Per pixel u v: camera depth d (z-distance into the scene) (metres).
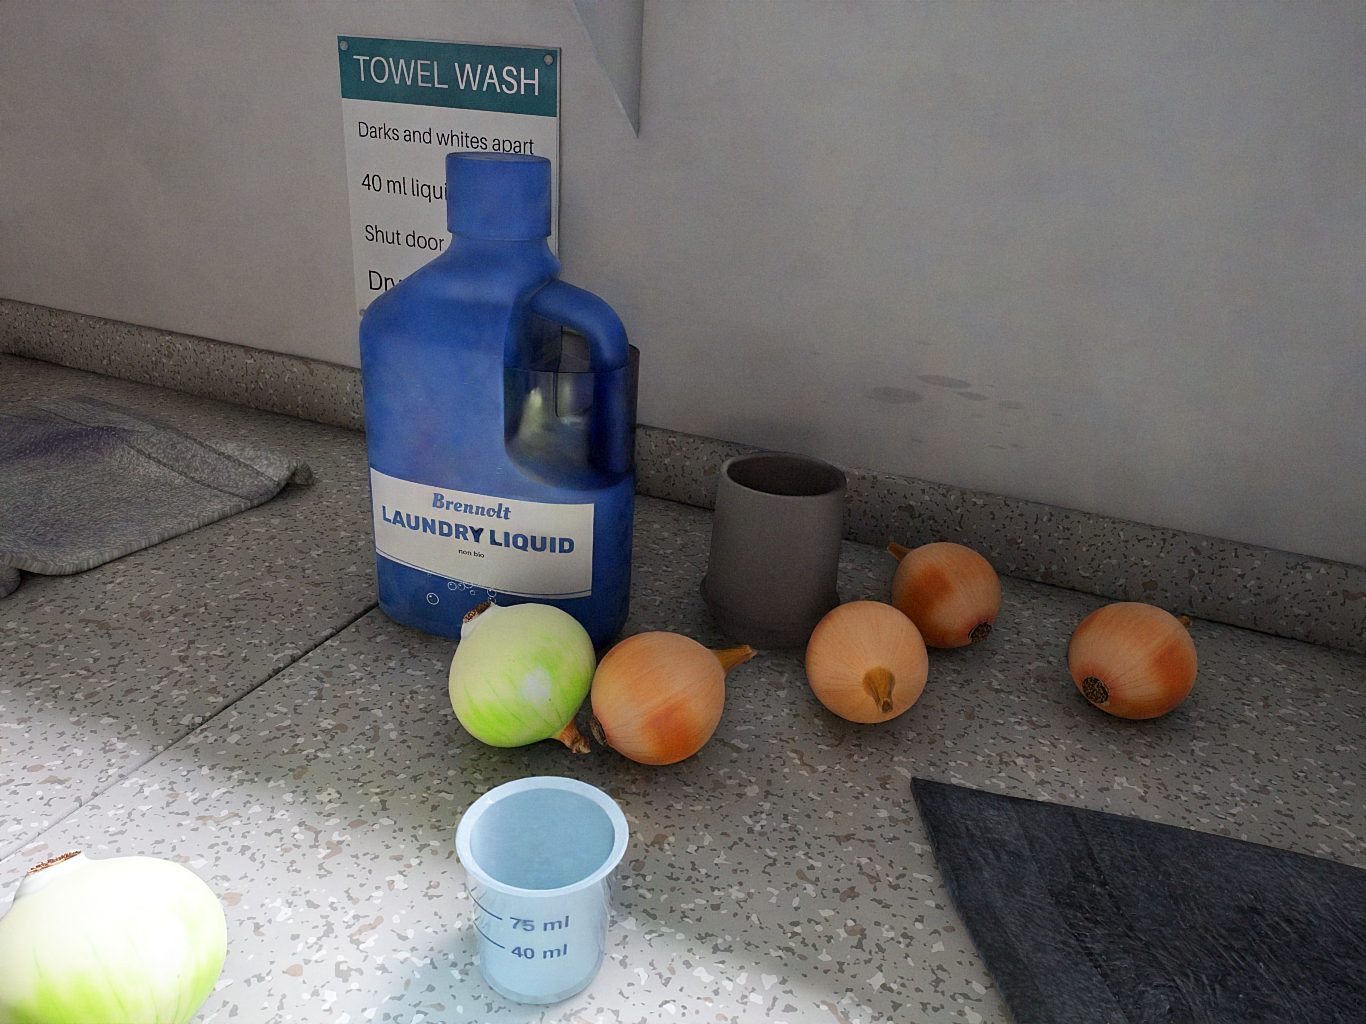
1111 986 0.403
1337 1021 0.398
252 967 0.396
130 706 0.544
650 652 0.502
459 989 0.392
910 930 0.434
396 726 0.542
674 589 0.704
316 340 0.952
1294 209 0.615
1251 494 0.683
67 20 0.930
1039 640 0.670
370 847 0.459
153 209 0.972
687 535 0.787
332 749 0.521
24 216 1.044
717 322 0.788
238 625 0.625
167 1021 0.329
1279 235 0.623
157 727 0.529
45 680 0.561
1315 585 0.673
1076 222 0.664
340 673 0.584
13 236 1.061
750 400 0.801
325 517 0.776
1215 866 0.473
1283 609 0.686
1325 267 0.620
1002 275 0.694
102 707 0.541
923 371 0.739
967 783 0.528
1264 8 0.586
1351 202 0.603
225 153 0.914
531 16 0.757
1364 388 0.635
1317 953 0.430
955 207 0.690
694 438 0.818
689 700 0.494
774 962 0.413
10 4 0.949
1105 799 0.523
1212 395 0.670
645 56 0.735
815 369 0.771
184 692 0.558
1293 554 0.678
